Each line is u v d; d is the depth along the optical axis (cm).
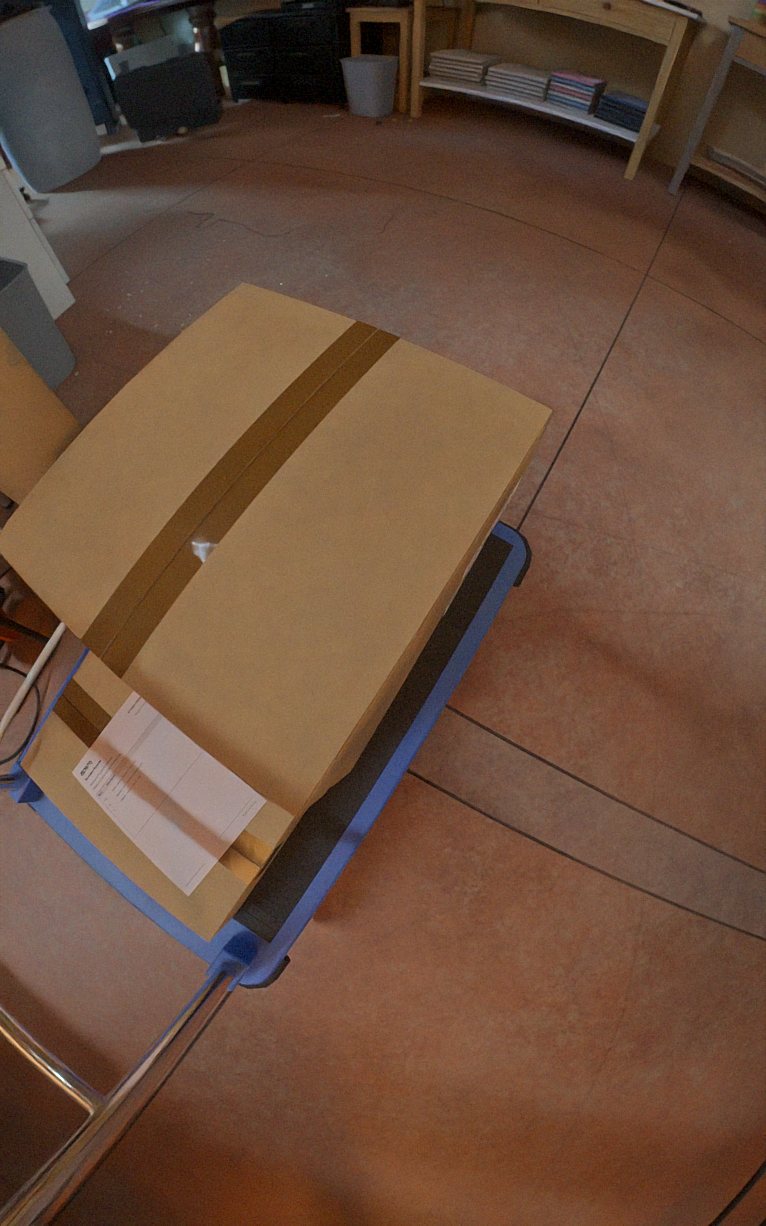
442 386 37.7
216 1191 36.3
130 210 128.9
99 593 30.9
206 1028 51.5
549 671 74.0
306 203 123.8
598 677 73.7
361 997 55.3
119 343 100.0
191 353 39.2
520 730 70.7
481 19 130.3
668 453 90.1
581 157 149.6
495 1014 54.2
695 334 105.6
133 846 41.1
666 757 68.9
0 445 36.6
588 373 97.1
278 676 29.3
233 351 39.2
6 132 108.3
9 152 119.6
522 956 57.9
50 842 60.9
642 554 81.6
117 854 40.6
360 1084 48.9
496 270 110.2
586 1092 47.2
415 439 35.7
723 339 106.1
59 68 97.6
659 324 105.8
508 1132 44.6
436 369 38.4
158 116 147.4
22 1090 39.7
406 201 124.2
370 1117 46.2
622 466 88.3
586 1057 50.2
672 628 76.7
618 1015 53.0
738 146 129.6
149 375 38.3
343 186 128.5
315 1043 51.8
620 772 68.2
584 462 88.2
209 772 44.3
